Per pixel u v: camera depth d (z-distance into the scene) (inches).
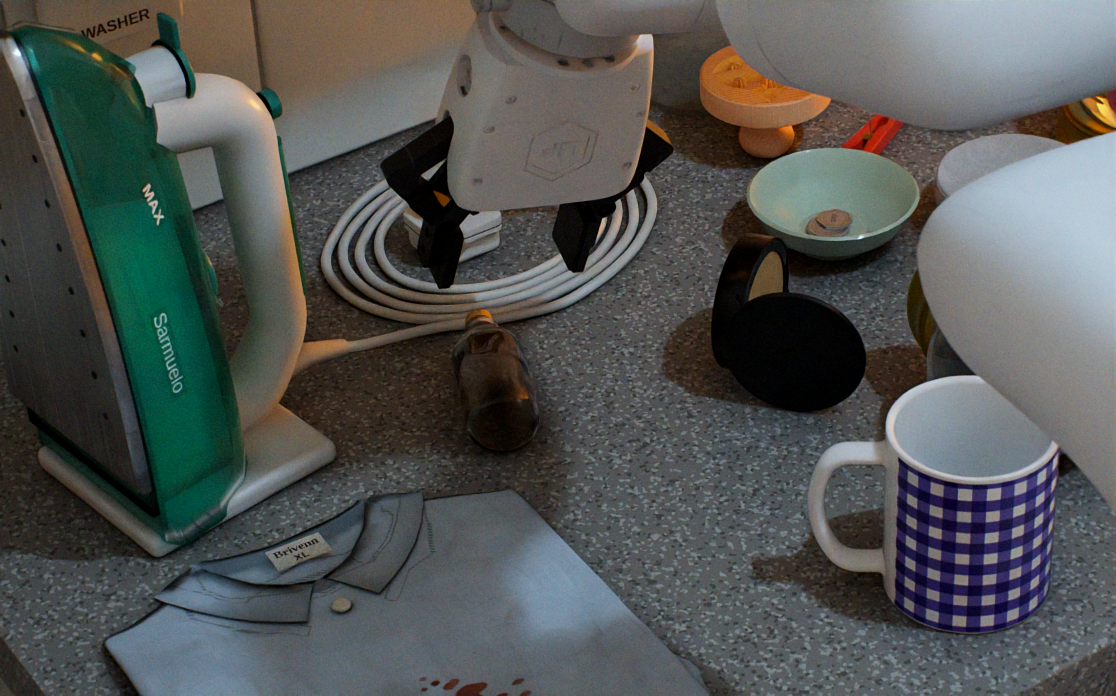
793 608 52.43
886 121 66.54
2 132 50.61
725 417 57.48
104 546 55.05
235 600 53.12
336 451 57.21
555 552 53.55
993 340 34.80
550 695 50.01
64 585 54.12
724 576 53.31
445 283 56.28
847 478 55.60
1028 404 34.93
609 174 54.88
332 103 65.84
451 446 57.15
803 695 50.45
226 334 60.92
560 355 59.61
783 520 54.61
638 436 57.10
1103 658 51.28
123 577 54.22
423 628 51.75
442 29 66.66
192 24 62.47
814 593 52.76
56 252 51.10
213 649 51.64
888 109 38.76
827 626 51.96
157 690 50.69
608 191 55.25
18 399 55.85
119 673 51.91
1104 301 33.66
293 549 54.30
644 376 58.82
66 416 54.25
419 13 66.03
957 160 62.54
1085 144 36.32
